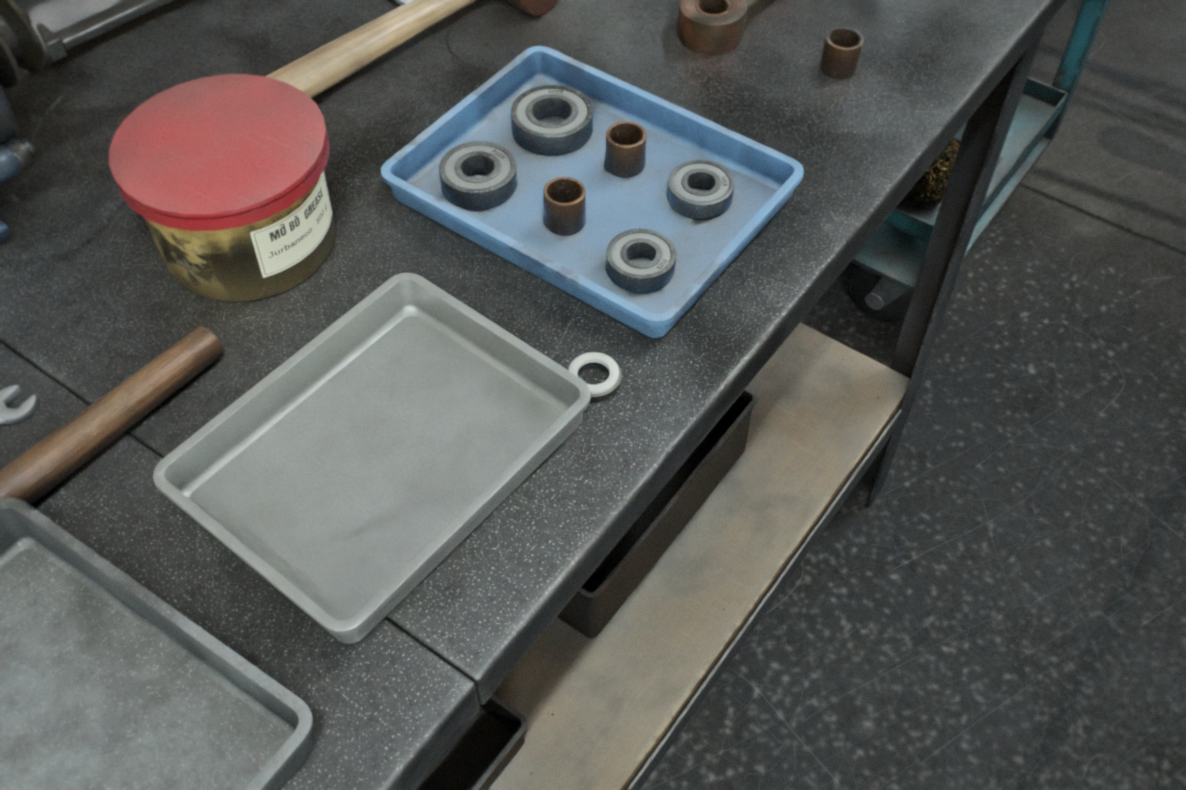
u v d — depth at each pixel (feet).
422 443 1.983
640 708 3.811
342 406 2.030
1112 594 4.940
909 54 2.643
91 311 2.170
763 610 4.166
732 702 4.646
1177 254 6.152
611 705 3.817
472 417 2.016
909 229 5.298
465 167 2.353
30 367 2.089
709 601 4.047
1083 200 6.401
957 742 4.549
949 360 5.713
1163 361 5.711
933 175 5.242
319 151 2.064
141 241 2.280
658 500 4.291
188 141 2.079
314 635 1.773
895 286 5.579
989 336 5.807
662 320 2.063
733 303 2.184
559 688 3.852
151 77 2.589
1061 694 4.669
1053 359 5.718
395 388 2.055
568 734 3.758
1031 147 5.620
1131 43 7.257
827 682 4.698
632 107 2.479
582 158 2.421
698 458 4.404
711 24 2.579
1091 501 5.221
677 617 4.009
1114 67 7.111
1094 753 4.523
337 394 2.046
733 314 2.167
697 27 2.593
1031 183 6.483
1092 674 4.721
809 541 4.278
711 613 4.019
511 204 2.338
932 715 4.615
